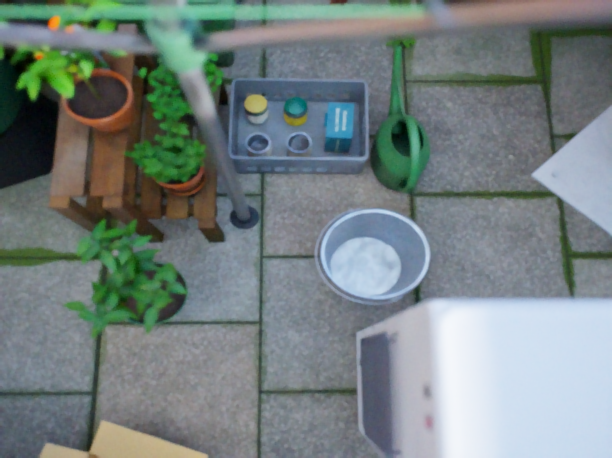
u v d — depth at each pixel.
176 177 1.498
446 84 2.065
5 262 1.877
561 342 0.781
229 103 2.034
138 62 1.738
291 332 1.833
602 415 0.757
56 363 1.798
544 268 1.897
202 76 0.955
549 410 0.758
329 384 1.793
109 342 1.816
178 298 1.696
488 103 2.048
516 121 2.031
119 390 1.780
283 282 1.873
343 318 1.846
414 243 1.733
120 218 1.571
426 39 2.111
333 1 2.147
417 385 0.890
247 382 1.791
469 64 2.087
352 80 1.886
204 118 1.090
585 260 1.906
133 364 1.800
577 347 0.779
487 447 0.745
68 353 1.806
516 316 0.789
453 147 2.003
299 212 1.934
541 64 2.092
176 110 1.556
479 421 0.753
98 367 1.798
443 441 0.752
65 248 1.892
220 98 1.981
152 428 1.753
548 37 2.120
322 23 0.653
